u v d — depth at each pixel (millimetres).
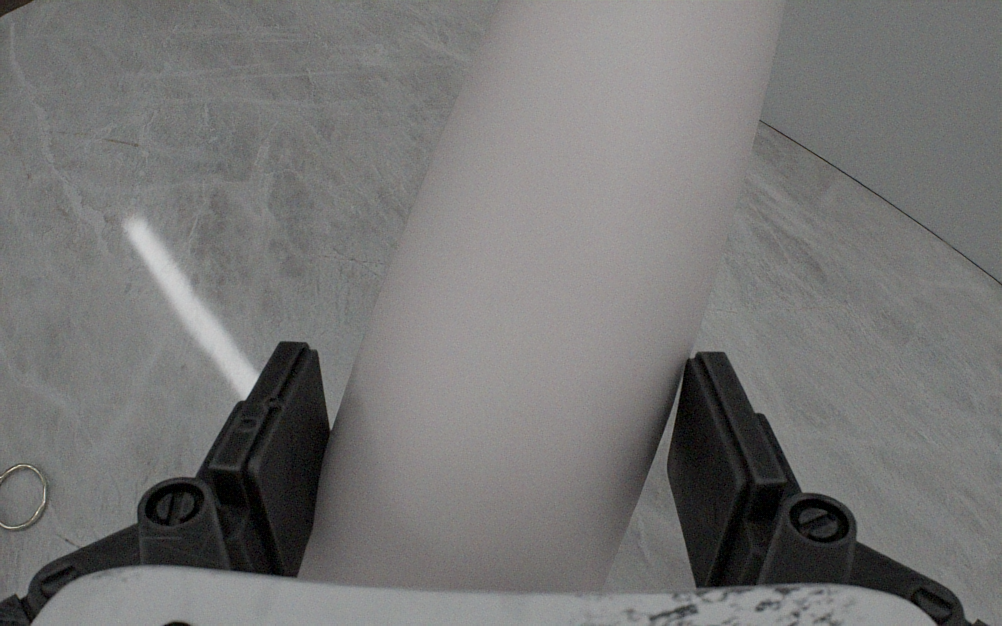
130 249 305
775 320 303
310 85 401
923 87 313
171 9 474
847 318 307
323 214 327
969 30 275
